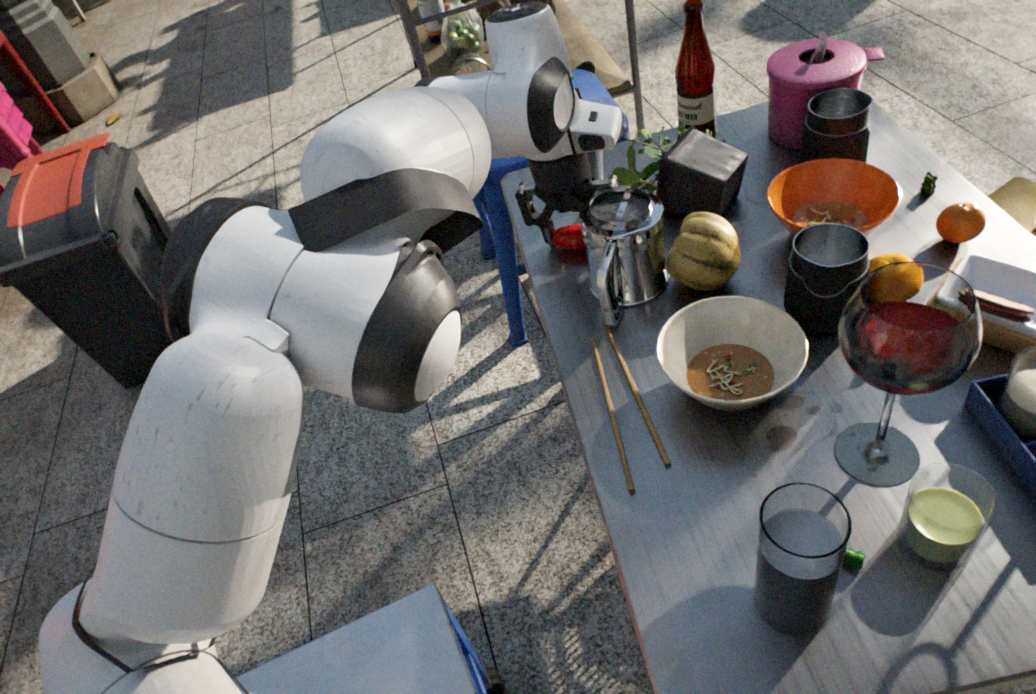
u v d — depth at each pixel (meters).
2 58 2.995
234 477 0.434
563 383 0.890
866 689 0.594
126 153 1.807
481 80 0.789
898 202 0.884
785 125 1.090
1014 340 0.760
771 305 0.814
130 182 1.738
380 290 0.477
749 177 1.087
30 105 3.096
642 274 0.921
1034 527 0.653
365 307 0.472
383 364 0.468
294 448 0.470
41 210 1.590
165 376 0.429
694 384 0.822
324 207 0.492
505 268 1.549
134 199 1.818
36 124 3.155
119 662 0.497
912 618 0.623
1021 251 0.876
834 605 0.644
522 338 1.673
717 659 0.634
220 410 0.423
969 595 0.626
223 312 0.480
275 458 0.451
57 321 1.670
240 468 0.435
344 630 0.914
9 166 2.438
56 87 3.110
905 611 0.628
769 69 1.067
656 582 0.693
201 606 0.457
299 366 0.490
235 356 0.440
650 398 0.845
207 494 0.431
